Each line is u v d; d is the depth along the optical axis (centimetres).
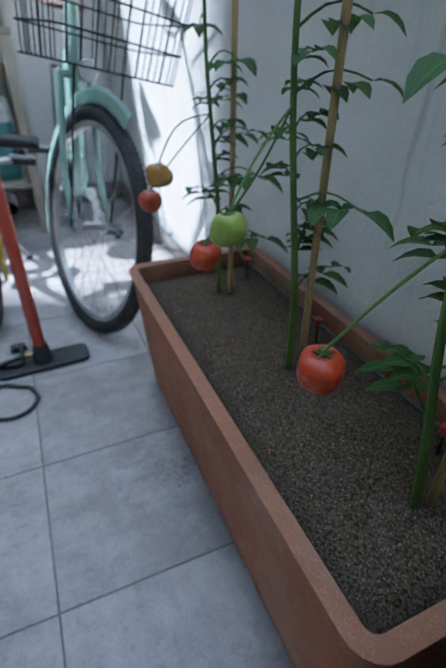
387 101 67.6
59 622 71.7
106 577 77.7
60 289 170.4
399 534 52.0
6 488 93.4
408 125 65.0
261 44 96.3
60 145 127.8
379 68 67.6
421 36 59.8
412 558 49.7
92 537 84.0
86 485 94.0
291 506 55.5
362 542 51.2
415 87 26.3
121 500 90.9
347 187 80.5
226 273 112.7
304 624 52.8
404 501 55.8
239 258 116.3
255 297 101.4
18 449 102.5
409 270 71.0
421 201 65.8
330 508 55.0
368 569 48.6
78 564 79.6
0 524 86.3
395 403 71.5
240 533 73.1
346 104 76.0
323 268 74.3
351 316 87.9
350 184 79.6
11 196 106.0
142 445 103.5
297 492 57.1
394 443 63.9
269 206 108.8
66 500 90.9
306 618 51.3
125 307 122.6
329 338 87.8
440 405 66.7
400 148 67.3
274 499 51.7
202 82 129.5
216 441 69.7
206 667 66.4
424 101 61.6
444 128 59.6
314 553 46.2
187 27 80.0
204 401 66.1
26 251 192.7
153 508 89.3
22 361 126.7
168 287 106.0
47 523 86.5
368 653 38.6
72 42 122.9
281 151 98.3
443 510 54.7
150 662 66.9
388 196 71.7
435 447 63.5
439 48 57.7
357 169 77.0
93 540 83.5
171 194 182.9
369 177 74.7
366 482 58.2
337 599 42.3
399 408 70.5
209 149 135.6
